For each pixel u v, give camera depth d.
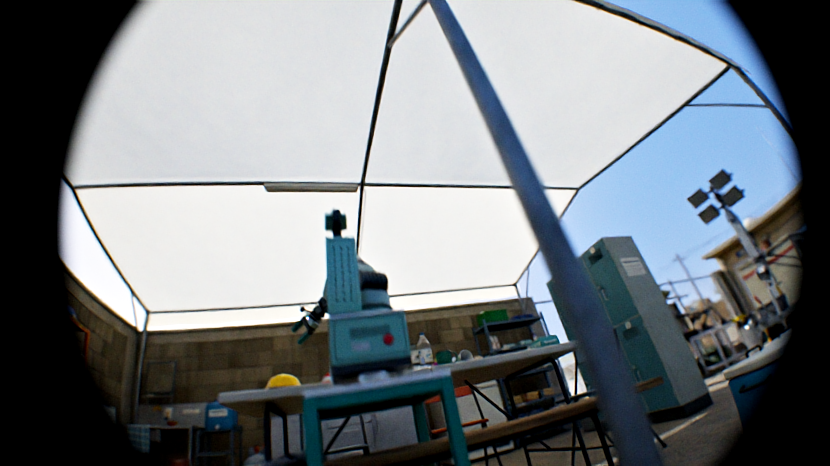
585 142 3.312
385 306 1.159
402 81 2.278
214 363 4.049
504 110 0.754
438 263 4.749
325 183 3.276
